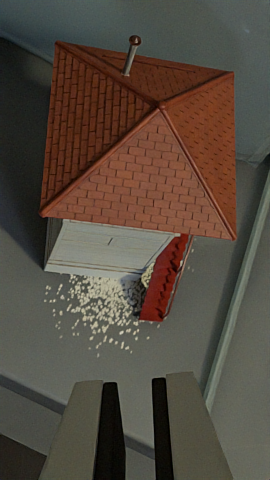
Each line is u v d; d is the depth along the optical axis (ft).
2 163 1.248
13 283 1.180
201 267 1.272
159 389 0.309
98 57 0.923
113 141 0.848
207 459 0.252
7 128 1.274
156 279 1.153
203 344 1.224
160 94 0.869
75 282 1.206
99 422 0.290
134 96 0.862
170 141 0.855
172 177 0.867
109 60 0.924
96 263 1.155
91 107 0.877
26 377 1.133
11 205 1.226
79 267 1.172
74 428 0.282
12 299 1.170
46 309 1.178
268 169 1.378
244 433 1.187
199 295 1.253
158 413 0.290
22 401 3.293
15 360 1.138
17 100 1.298
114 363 1.175
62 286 1.198
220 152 0.918
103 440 0.276
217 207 0.883
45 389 1.134
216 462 0.249
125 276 1.208
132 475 3.298
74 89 0.897
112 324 1.197
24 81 1.315
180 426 0.275
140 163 0.854
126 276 1.208
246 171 1.364
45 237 1.221
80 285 1.207
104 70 0.888
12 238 1.206
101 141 0.855
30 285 1.186
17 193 1.236
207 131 0.905
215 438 0.264
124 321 1.202
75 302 1.194
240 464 1.168
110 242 1.057
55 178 0.860
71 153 0.864
